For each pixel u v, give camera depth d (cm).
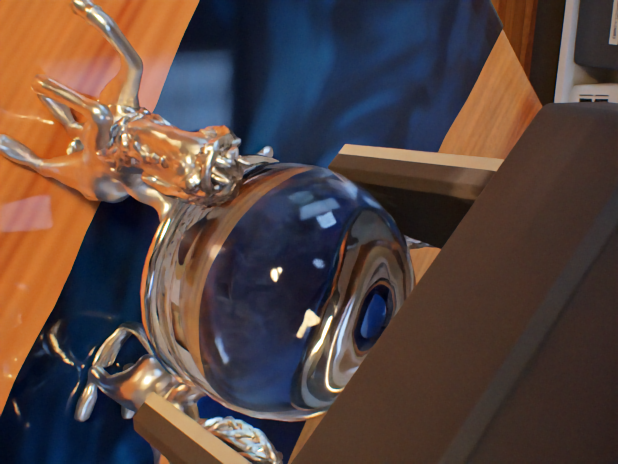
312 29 25.4
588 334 11.2
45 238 19.8
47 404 21.0
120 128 15.6
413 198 17.4
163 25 21.1
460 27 31.9
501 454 10.8
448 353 11.9
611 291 11.4
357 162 18.7
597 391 10.6
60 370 21.1
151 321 17.7
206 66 22.5
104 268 21.4
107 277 21.5
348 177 18.8
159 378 20.4
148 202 17.7
